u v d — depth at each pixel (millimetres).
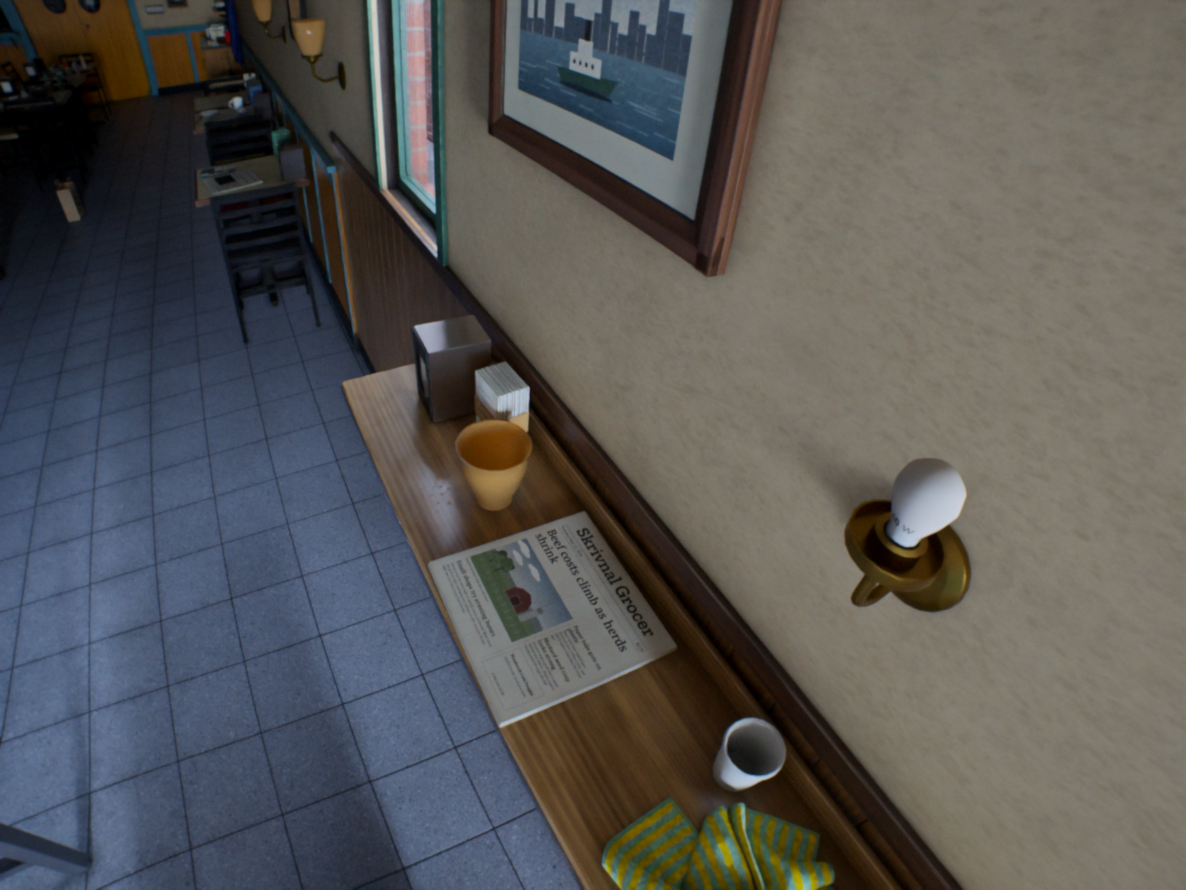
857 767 621
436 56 1142
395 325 2188
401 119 1704
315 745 1657
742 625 768
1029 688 421
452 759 1668
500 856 1468
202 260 3913
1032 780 432
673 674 837
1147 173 282
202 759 1576
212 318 3352
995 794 467
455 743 1707
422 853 1457
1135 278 300
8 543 2062
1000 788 461
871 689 589
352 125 2027
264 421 2711
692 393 751
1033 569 402
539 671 822
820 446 583
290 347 3162
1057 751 408
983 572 443
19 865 1163
